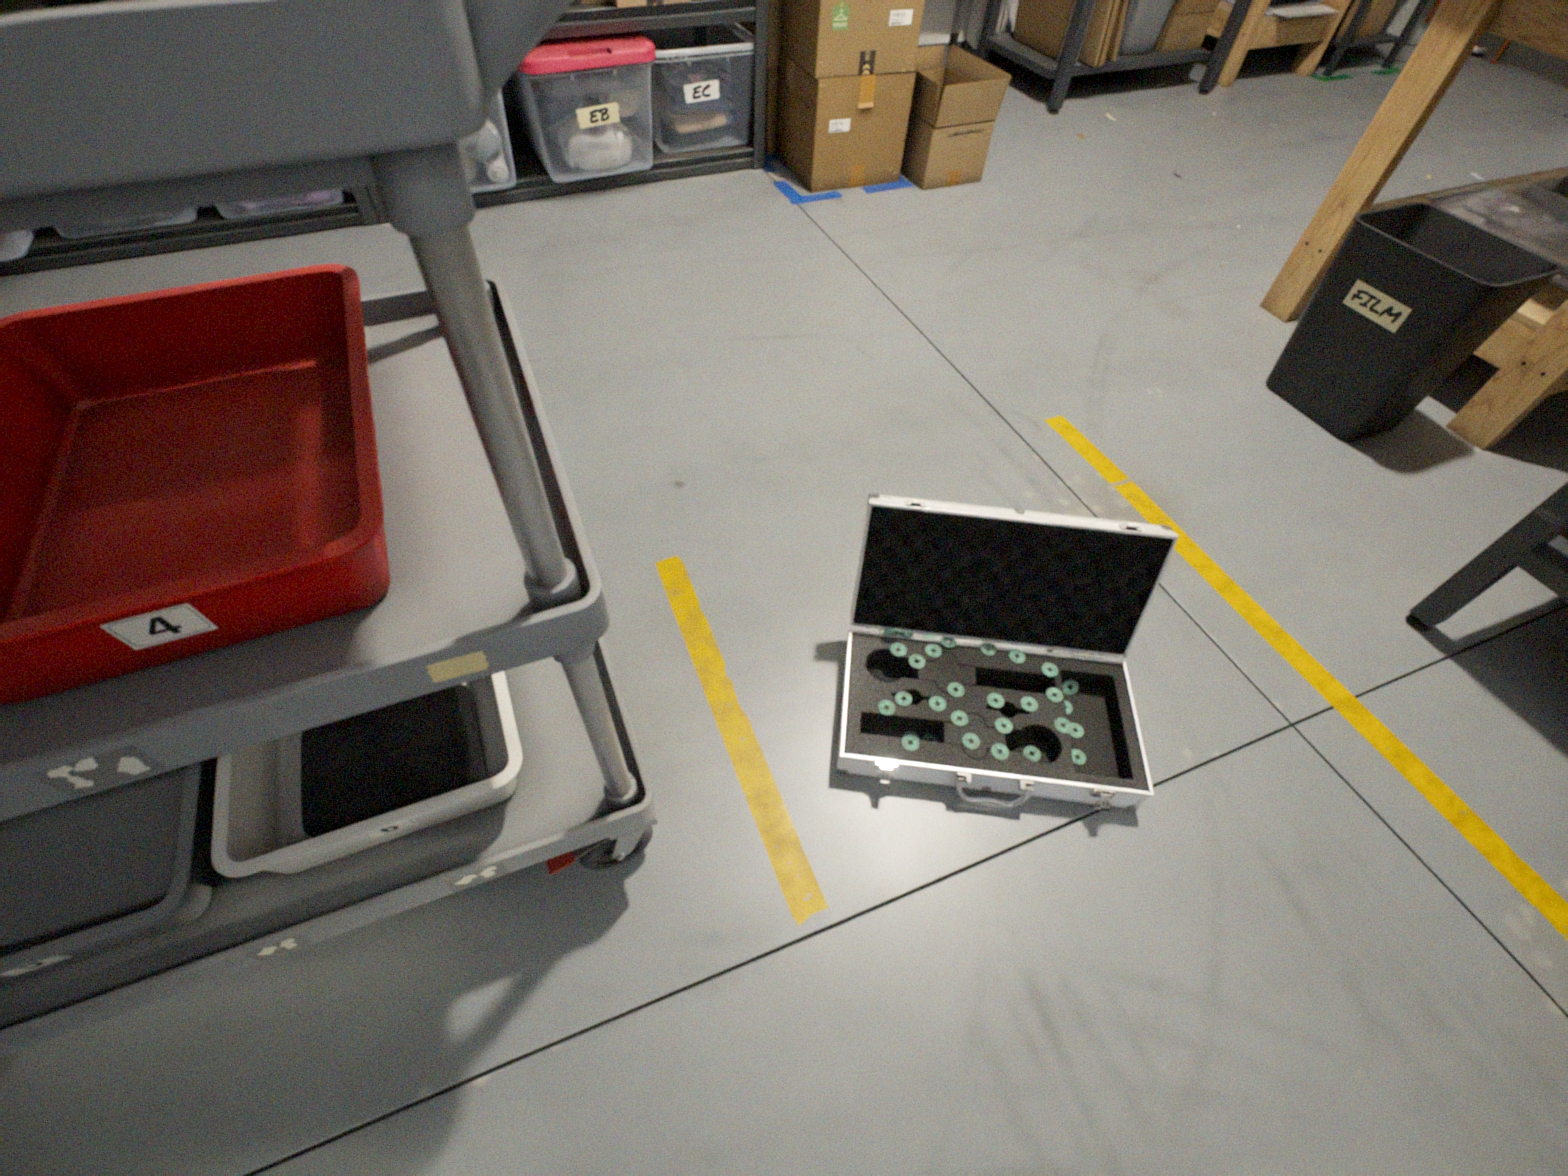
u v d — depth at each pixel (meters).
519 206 2.187
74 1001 0.699
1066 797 1.019
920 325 1.807
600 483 1.421
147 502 0.601
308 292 0.697
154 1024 0.831
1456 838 1.005
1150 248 2.102
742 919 0.920
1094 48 2.717
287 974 0.867
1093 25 2.687
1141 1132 0.788
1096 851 0.983
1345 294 1.451
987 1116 0.794
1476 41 1.392
